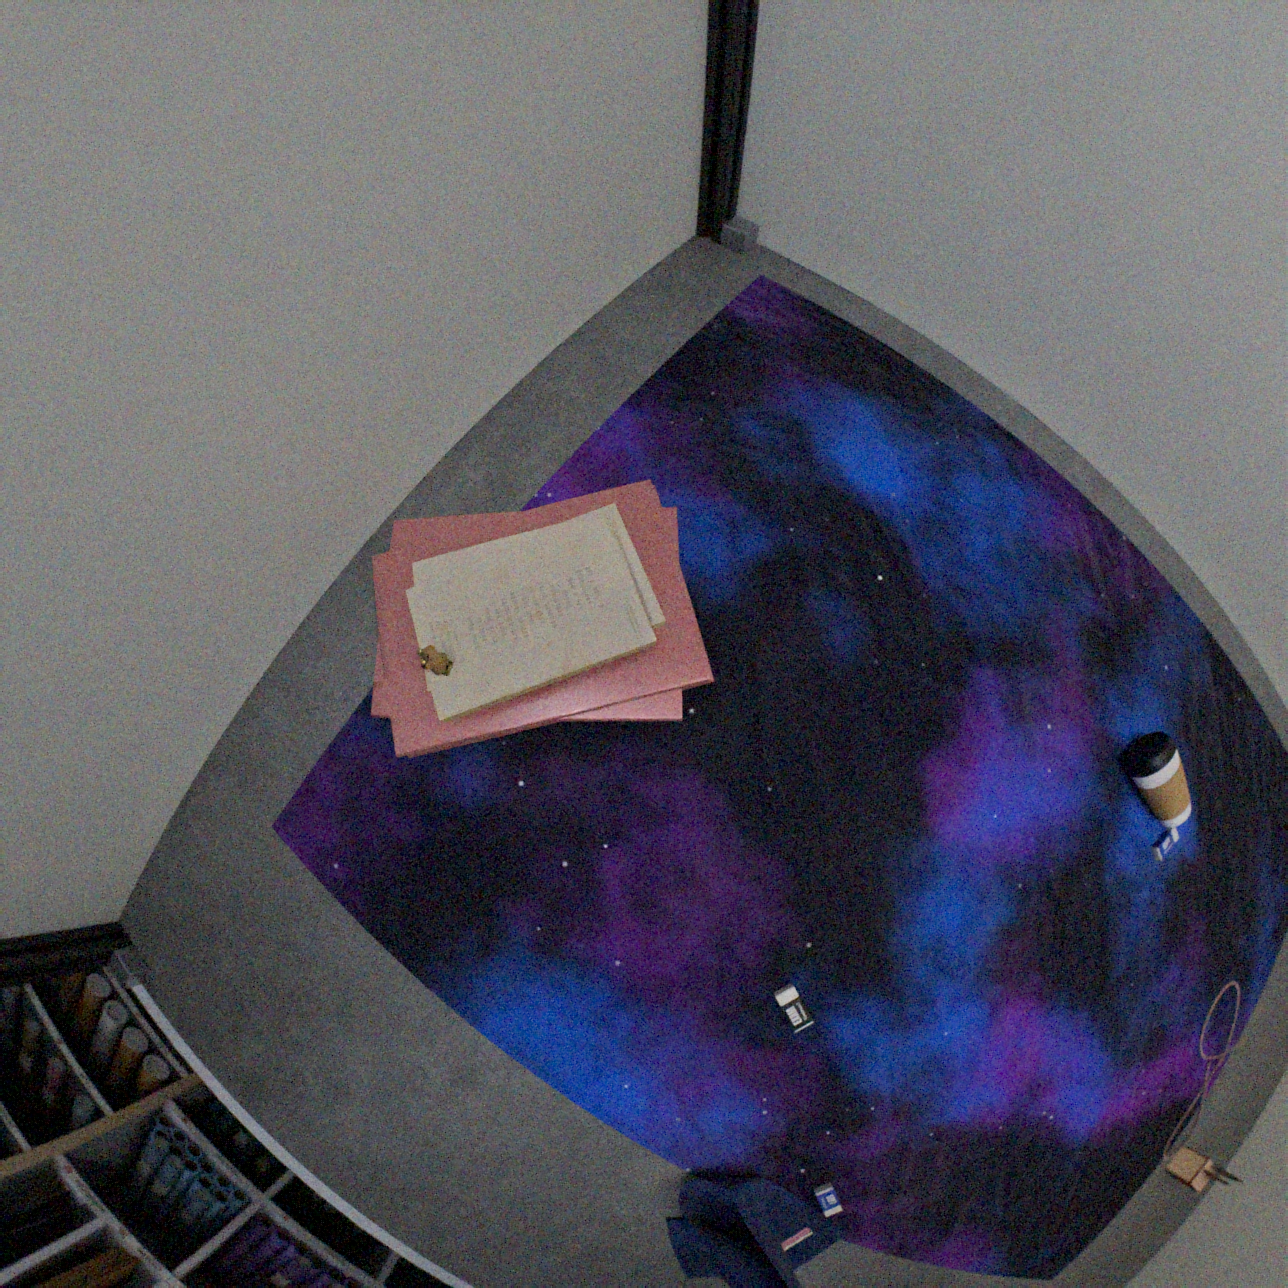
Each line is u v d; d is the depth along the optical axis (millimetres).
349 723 497
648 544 500
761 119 431
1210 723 446
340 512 477
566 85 300
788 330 576
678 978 435
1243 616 446
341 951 450
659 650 478
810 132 414
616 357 575
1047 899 425
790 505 524
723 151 472
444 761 485
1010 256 395
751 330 577
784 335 574
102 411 217
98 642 304
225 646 440
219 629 422
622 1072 416
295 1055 424
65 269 136
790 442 540
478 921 453
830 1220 360
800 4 259
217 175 176
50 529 223
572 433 554
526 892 457
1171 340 315
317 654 515
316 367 347
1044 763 455
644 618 450
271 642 497
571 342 583
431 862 466
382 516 535
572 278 512
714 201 552
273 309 281
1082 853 432
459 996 437
